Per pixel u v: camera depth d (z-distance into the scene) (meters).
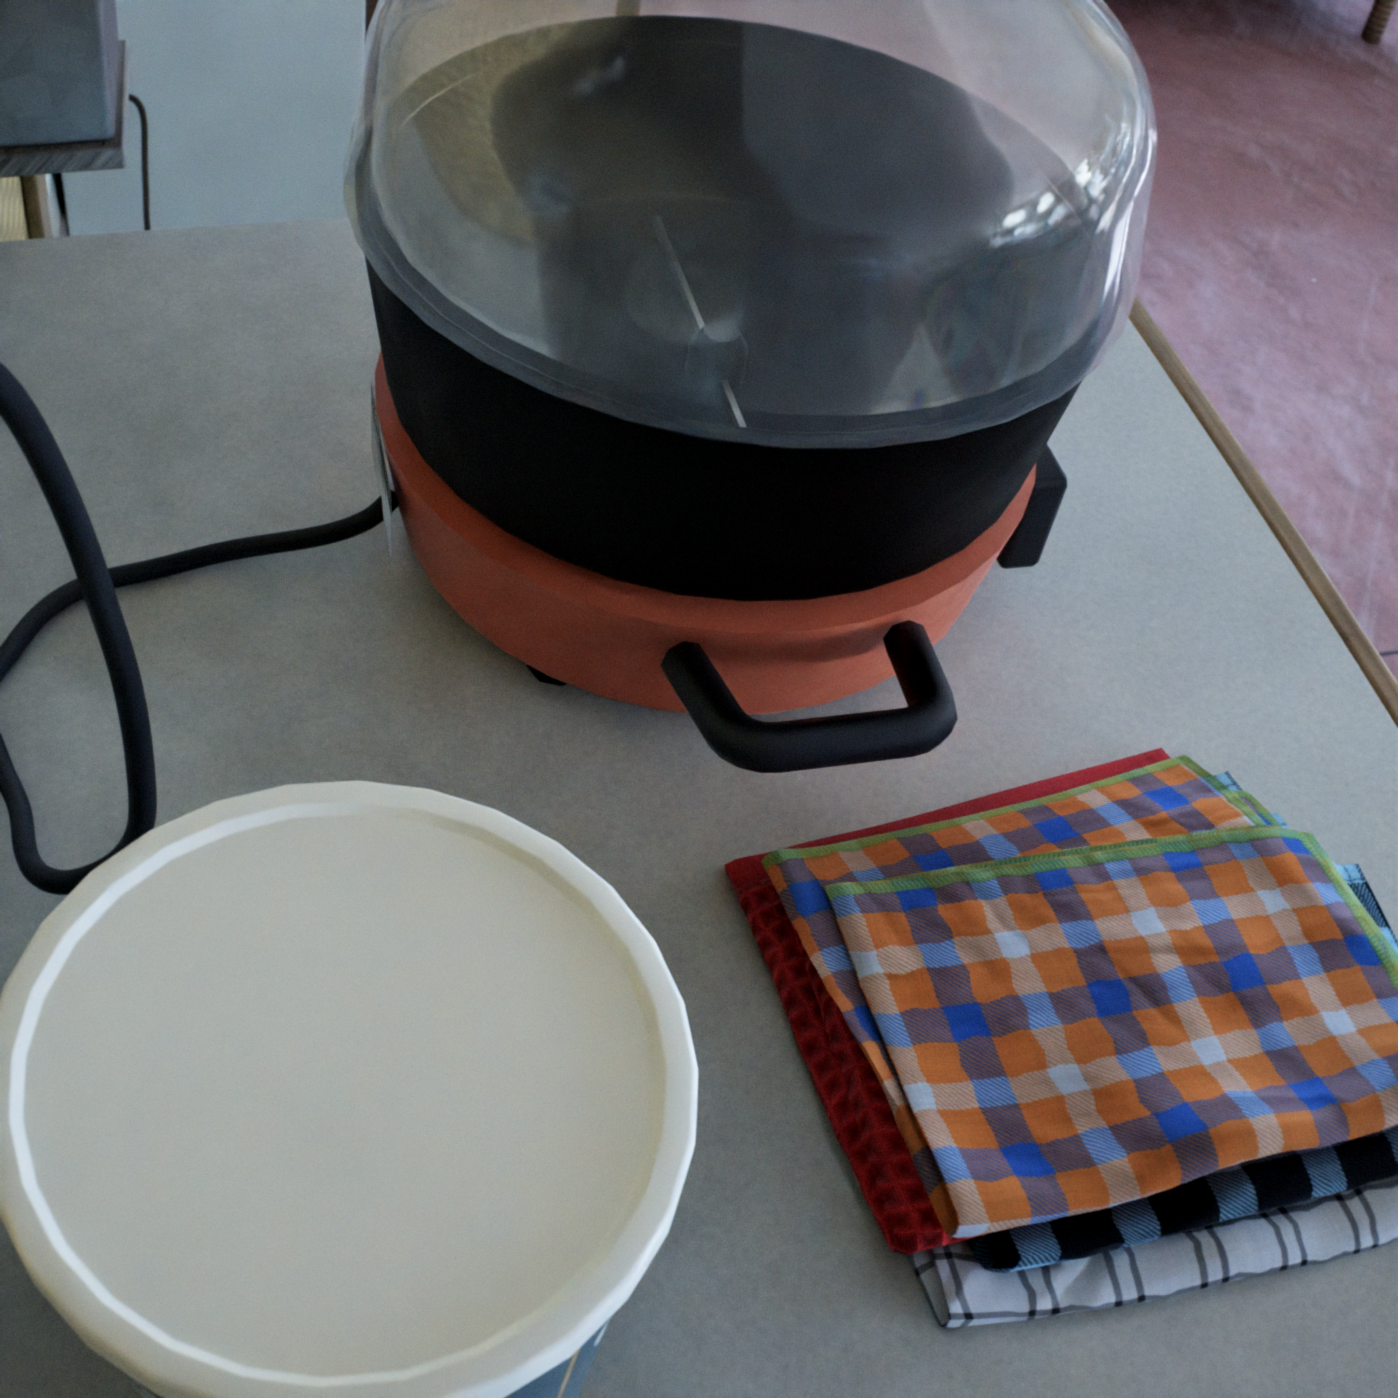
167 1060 0.284
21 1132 0.270
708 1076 0.448
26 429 0.306
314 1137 0.279
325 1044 0.291
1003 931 0.466
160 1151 0.273
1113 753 0.547
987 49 2.898
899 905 0.469
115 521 0.558
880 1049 0.434
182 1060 0.285
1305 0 3.327
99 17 0.665
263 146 1.526
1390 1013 0.461
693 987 0.466
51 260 0.653
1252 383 2.294
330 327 0.644
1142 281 2.433
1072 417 0.669
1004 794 0.525
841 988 0.447
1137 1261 0.419
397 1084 0.288
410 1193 0.275
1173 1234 0.421
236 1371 0.248
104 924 0.301
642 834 0.499
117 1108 0.277
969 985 0.452
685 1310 0.402
